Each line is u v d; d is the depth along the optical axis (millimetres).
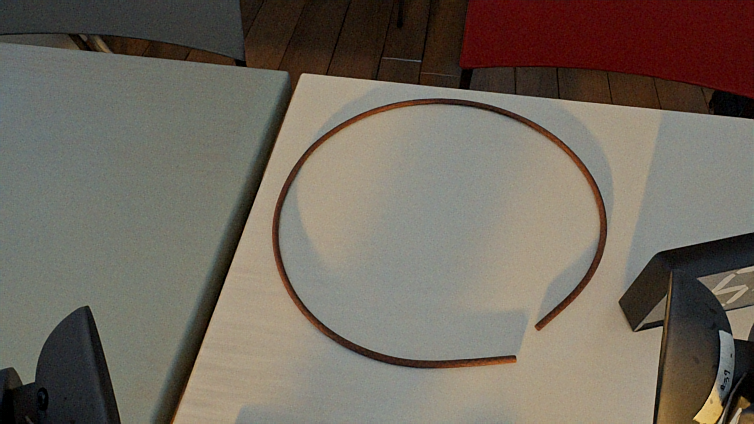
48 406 104
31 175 412
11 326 337
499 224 388
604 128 449
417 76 1635
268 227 385
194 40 729
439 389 316
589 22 681
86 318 112
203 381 317
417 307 348
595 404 311
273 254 371
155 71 488
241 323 340
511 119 454
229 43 713
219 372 321
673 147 436
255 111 457
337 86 478
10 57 498
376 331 337
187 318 342
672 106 1565
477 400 312
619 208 398
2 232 380
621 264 369
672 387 101
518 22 683
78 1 726
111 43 1719
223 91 472
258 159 433
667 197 405
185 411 307
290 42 1732
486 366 325
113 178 411
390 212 394
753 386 106
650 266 307
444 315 345
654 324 334
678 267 292
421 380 319
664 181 414
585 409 310
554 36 695
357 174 416
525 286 358
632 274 364
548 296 354
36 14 738
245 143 435
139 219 388
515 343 334
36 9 734
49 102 462
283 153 428
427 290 355
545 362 326
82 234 380
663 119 456
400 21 1765
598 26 683
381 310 346
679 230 387
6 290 352
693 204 401
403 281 359
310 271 363
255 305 348
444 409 309
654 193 407
